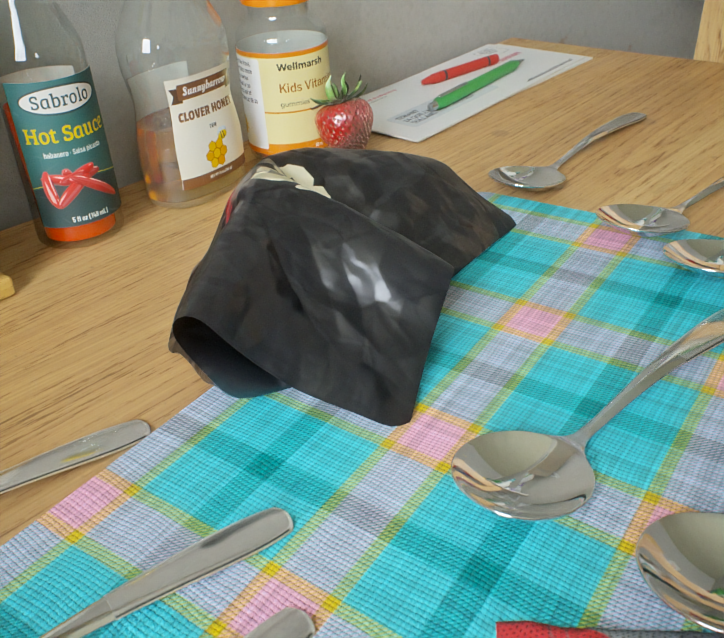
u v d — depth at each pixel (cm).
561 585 23.8
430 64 75.5
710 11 70.2
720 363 32.5
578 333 35.0
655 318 35.6
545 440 28.5
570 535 25.4
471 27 78.4
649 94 62.4
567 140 55.5
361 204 40.9
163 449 30.2
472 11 77.9
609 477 27.5
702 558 24.2
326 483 28.1
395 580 24.3
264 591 24.3
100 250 45.5
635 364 32.8
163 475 29.0
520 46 77.6
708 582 23.4
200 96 47.7
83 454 29.8
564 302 37.2
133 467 29.5
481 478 26.9
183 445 30.3
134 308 39.7
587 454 28.5
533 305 37.2
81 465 30.1
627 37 101.7
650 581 22.3
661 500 26.5
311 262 32.3
